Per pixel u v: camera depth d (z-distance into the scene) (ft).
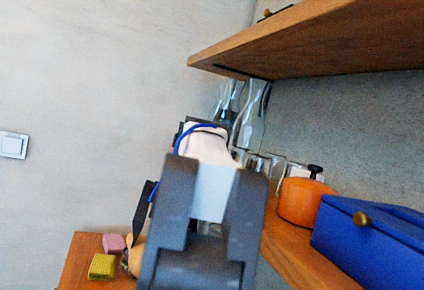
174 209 0.755
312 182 1.445
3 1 3.024
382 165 1.667
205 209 0.899
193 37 3.670
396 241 0.865
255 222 0.780
